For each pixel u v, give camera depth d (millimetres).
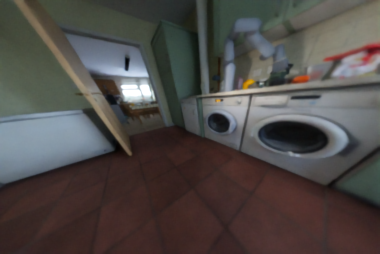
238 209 542
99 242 460
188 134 1725
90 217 568
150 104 2874
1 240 500
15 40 922
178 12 1313
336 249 381
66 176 931
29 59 997
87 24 1126
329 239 408
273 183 675
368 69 541
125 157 1168
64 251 441
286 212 510
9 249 464
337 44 637
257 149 883
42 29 569
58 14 1000
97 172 948
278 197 584
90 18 1122
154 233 474
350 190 507
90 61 2502
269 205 548
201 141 1409
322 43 677
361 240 398
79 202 663
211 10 1135
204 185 707
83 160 1185
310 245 397
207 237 445
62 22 1029
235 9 757
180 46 1310
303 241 408
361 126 427
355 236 409
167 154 1152
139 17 1336
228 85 877
